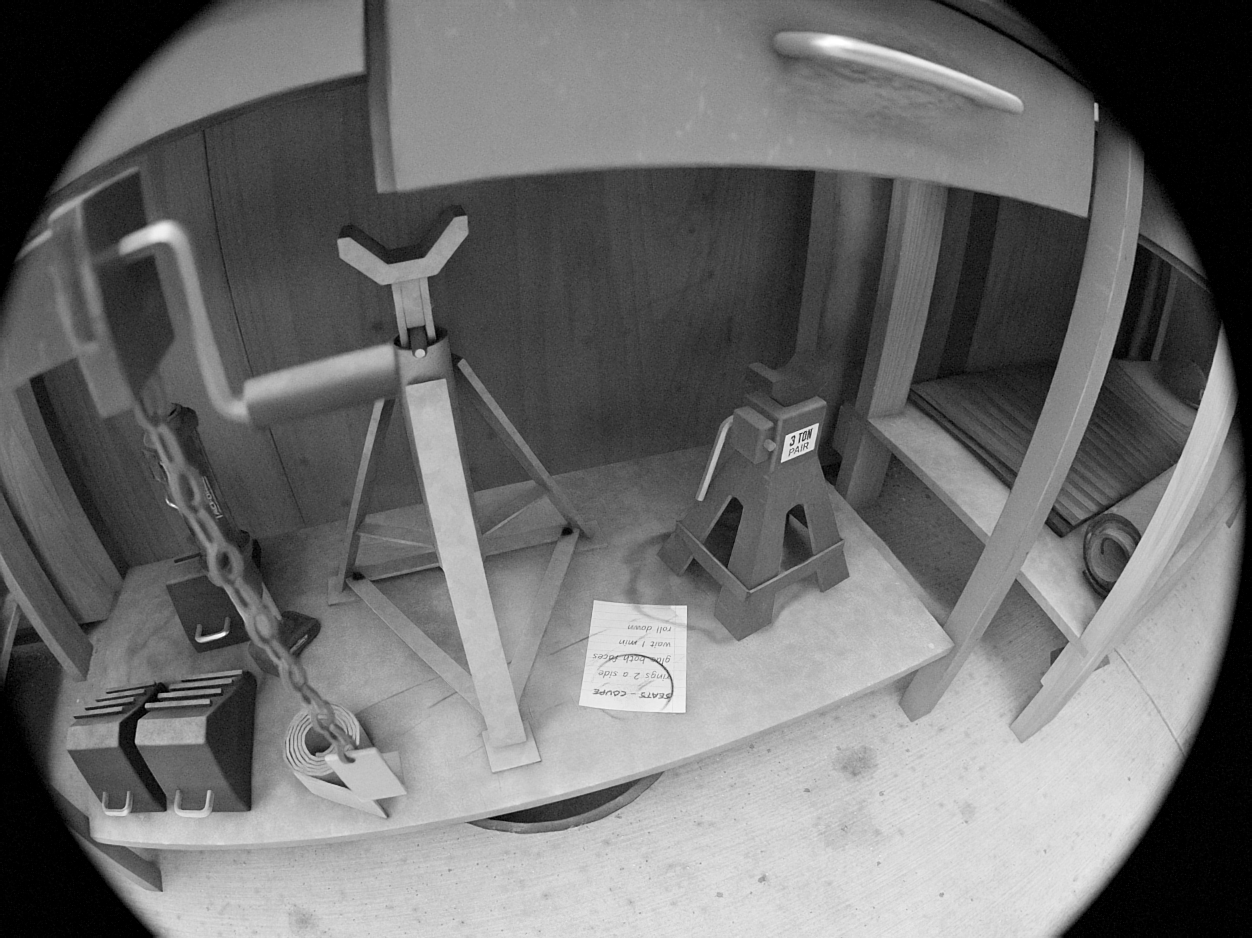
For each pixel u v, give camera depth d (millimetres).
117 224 132
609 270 817
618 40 196
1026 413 981
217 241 606
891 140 254
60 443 597
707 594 750
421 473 561
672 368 949
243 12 132
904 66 190
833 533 721
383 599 701
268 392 187
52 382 591
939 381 1058
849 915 560
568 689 645
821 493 688
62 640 721
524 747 583
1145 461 862
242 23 136
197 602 630
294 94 494
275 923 528
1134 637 824
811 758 745
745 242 850
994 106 217
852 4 200
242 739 540
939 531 1086
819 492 685
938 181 276
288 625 647
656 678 655
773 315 945
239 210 594
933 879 576
